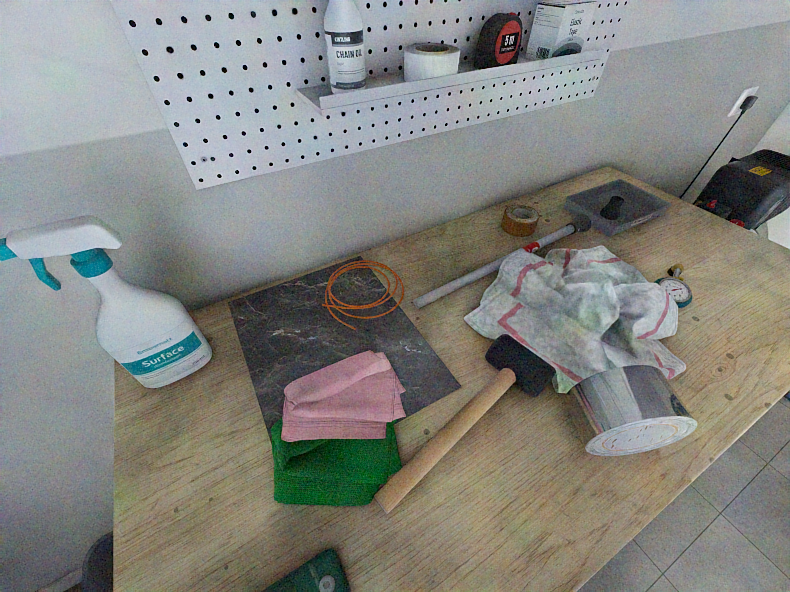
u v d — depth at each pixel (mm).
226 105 447
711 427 474
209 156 475
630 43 767
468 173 774
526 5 564
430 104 593
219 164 488
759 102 1296
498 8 544
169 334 468
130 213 491
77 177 436
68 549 928
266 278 682
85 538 935
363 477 419
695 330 592
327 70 480
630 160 1095
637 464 441
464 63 569
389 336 582
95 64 381
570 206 839
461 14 522
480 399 467
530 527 394
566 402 456
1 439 618
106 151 433
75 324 552
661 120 1035
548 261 691
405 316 613
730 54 993
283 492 411
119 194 470
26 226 442
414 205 754
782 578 1053
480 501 412
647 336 557
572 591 356
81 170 433
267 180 558
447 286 640
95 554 845
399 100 457
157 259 551
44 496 759
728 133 1243
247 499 414
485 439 463
